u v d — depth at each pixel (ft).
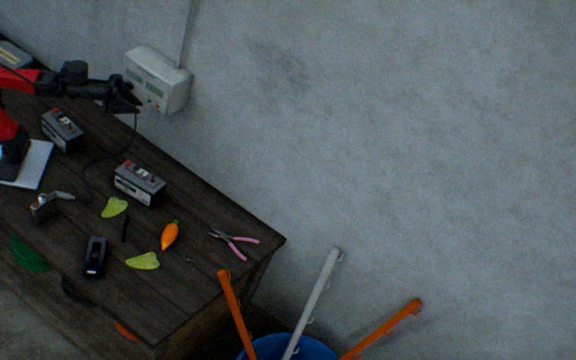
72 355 8.447
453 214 5.396
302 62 5.409
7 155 6.670
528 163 4.647
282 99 5.816
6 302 8.723
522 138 4.555
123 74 6.523
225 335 8.606
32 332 8.527
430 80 4.752
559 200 4.659
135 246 6.562
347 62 5.124
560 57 4.007
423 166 5.291
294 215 6.714
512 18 4.054
